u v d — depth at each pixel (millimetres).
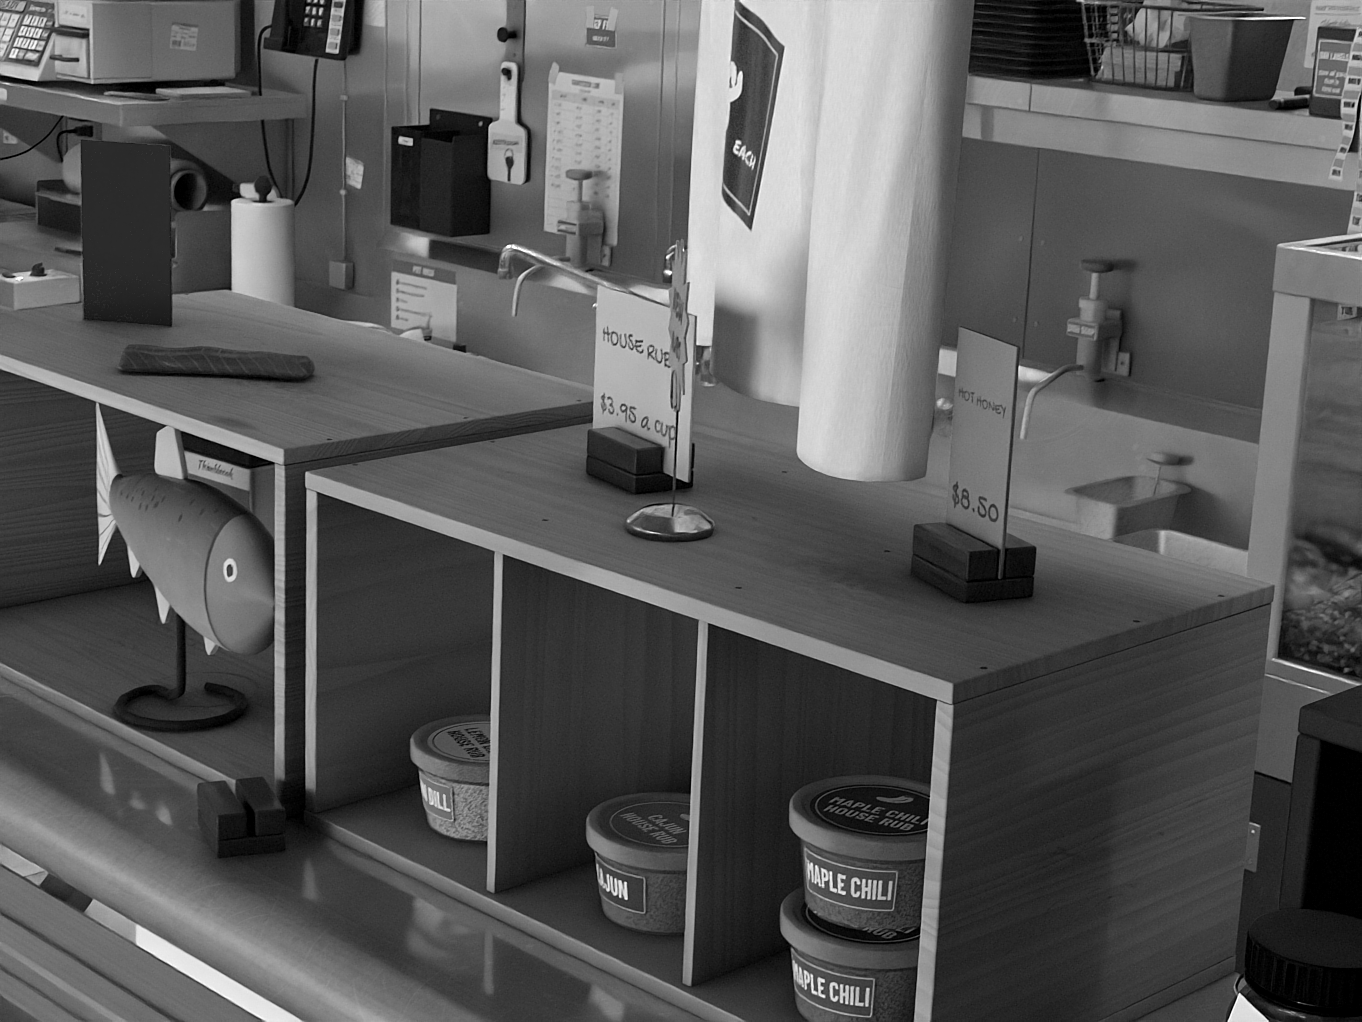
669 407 1276
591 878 1274
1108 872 1120
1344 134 3272
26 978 1302
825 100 1136
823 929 1115
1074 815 1091
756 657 1141
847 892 1096
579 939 1202
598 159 4341
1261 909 2859
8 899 1357
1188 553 3346
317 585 1311
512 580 1215
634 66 4246
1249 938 906
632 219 4304
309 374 1471
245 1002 1366
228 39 4936
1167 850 1151
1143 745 1118
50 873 1376
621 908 1212
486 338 4536
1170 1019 1166
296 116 4903
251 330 1609
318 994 1193
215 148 4858
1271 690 2802
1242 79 3445
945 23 1092
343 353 1550
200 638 1625
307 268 4996
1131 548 1221
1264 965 893
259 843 1307
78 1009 1269
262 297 4714
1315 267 2681
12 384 1640
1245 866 2864
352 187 4852
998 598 1124
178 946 1286
